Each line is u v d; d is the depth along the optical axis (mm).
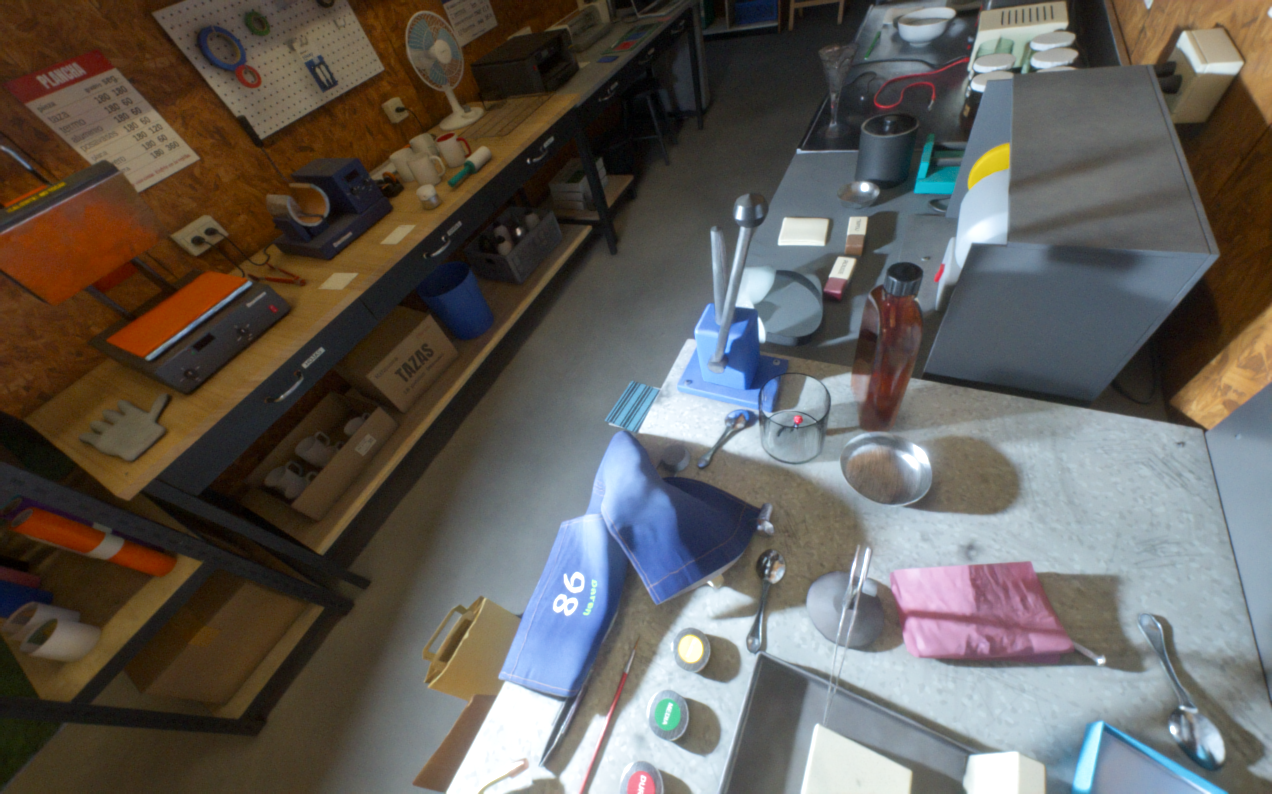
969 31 1375
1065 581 431
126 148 1331
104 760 1421
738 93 3625
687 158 3113
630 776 402
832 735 373
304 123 1703
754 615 471
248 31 1497
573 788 416
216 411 1093
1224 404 475
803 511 528
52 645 1012
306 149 1726
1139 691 374
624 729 435
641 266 2441
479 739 456
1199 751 342
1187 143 650
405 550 1657
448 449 1921
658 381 1900
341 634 1509
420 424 1794
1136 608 408
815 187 1031
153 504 1337
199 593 1320
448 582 1541
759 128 3158
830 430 585
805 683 424
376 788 1215
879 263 830
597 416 1854
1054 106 598
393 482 1873
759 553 509
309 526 1596
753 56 4077
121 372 1310
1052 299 487
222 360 1192
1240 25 593
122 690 1557
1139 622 399
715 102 3614
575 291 2431
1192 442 483
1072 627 409
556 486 1687
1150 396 568
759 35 4404
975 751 358
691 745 416
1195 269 414
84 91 1244
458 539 1637
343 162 1488
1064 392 563
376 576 1617
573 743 437
